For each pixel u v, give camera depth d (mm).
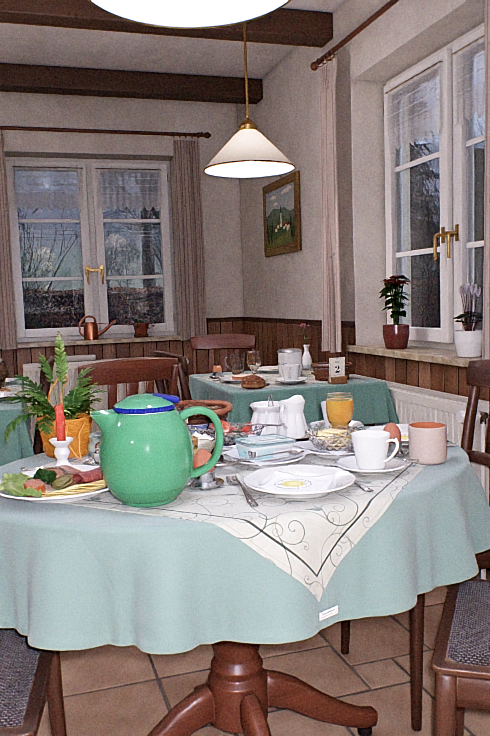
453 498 1396
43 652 1360
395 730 1829
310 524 1201
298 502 1268
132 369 2639
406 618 2457
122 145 5035
